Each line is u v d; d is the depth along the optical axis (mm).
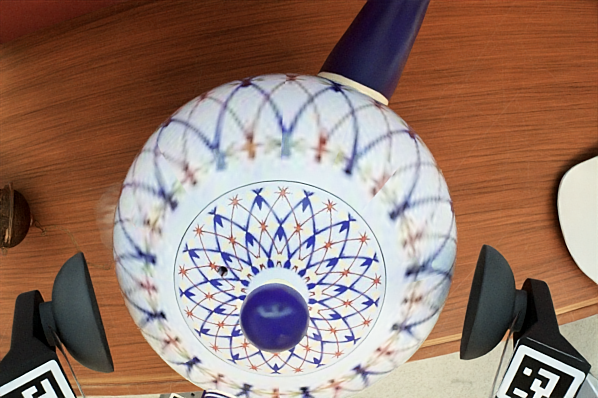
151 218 107
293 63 226
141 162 117
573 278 248
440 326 251
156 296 108
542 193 239
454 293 248
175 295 105
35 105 228
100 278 245
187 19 222
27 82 225
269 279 97
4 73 224
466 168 236
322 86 119
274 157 102
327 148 105
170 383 257
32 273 244
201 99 121
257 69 227
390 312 108
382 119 117
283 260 97
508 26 223
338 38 224
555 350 80
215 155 104
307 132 106
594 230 240
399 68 128
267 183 101
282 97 112
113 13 220
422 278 111
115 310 248
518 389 86
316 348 103
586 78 228
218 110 112
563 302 251
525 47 225
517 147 234
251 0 221
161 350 119
